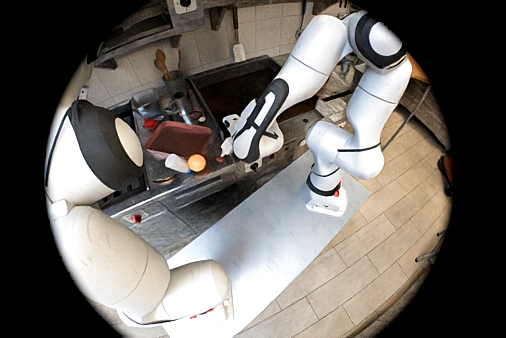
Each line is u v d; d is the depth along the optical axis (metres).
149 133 0.960
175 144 0.907
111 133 0.177
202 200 1.026
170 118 0.998
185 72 1.103
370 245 1.446
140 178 0.786
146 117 1.015
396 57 0.278
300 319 1.200
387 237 1.470
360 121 0.431
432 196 1.642
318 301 1.256
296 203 0.819
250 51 1.183
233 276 0.672
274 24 1.091
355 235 1.499
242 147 0.503
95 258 0.159
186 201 0.954
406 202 1.629
